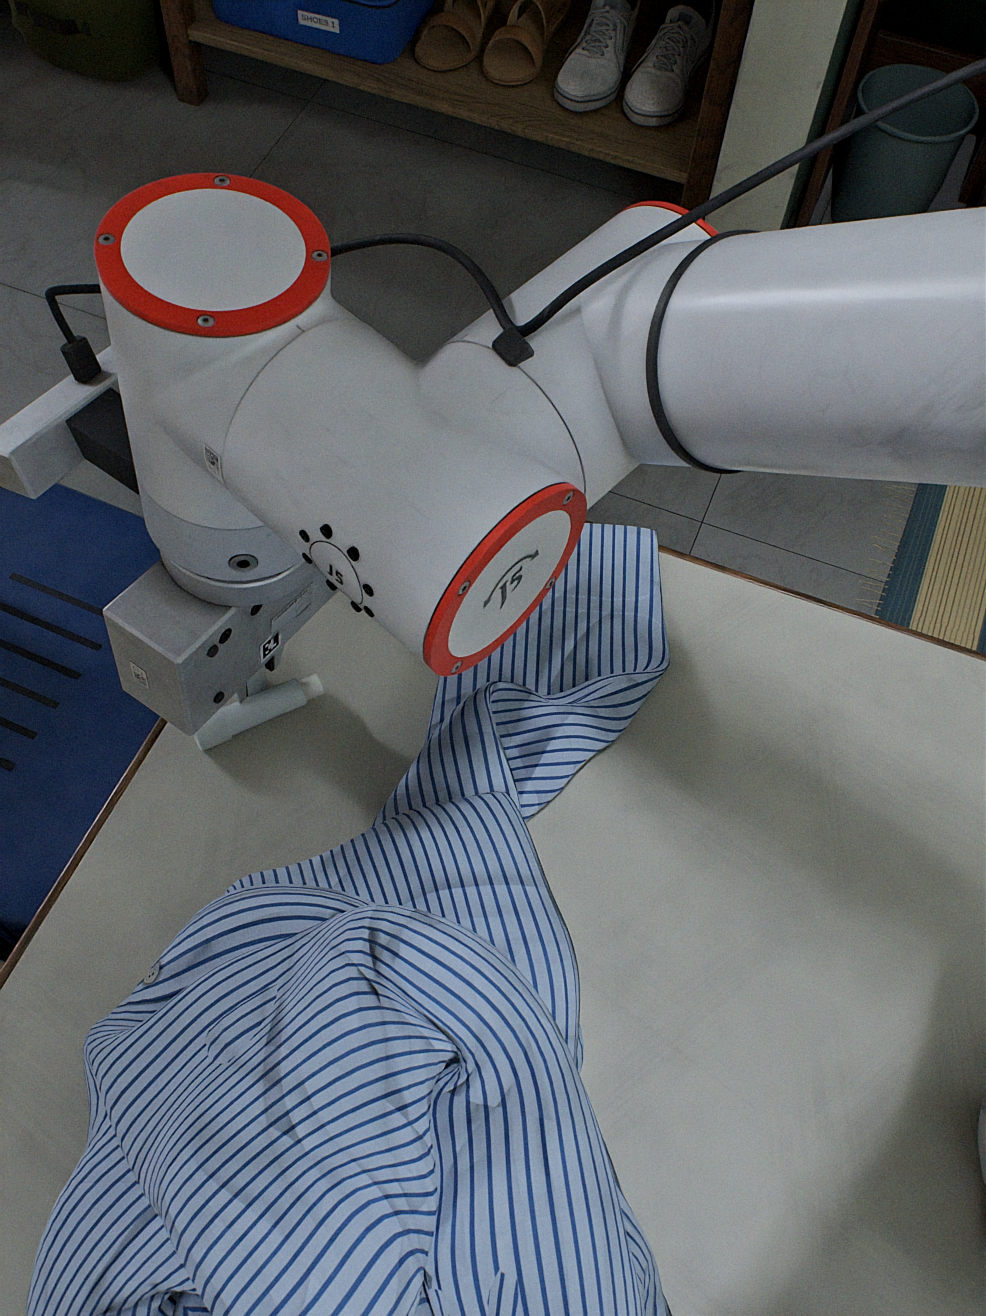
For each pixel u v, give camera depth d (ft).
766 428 1.216
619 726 2.111
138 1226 1.471
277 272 1.355
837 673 2.252
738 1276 1.731
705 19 6.504
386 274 6.239
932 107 6.259
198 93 6.801
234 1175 1.357
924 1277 1.740
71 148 6.632
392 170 6.651
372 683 2.199
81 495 3.301
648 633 2.241
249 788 2.083
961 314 1.017
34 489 1.756
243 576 1.663
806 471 1.259
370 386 1.305
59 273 6.138
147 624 1.710
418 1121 1.428
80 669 3.024
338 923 1.541
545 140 6.197
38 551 3.200
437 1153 1.461
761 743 2.170
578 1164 1.448
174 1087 1.500
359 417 1.287
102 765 2.893
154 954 1.930
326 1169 1.383
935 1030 1.922
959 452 1.072
